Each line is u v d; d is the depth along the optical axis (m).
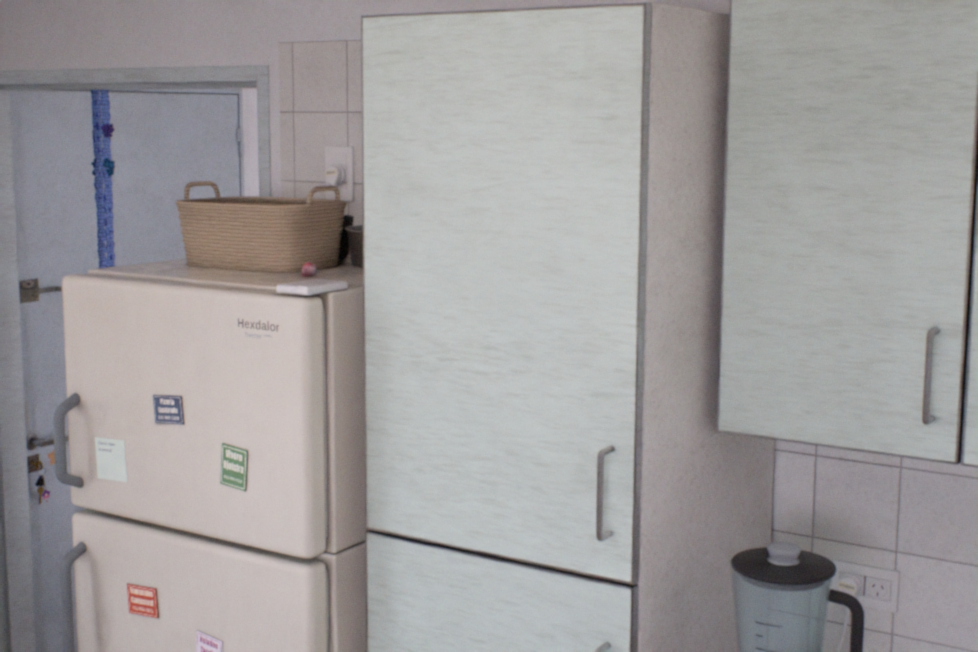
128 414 2.399
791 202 2.029
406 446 2.188
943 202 1.909
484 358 2.085
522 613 2.105
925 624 2.341
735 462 2.281
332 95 2.901
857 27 1.944
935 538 2.313
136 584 2.443
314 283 2.196
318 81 2.917
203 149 4.408
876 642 2.393
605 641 2.029
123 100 4.108
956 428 1.938
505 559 2.116
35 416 3.933
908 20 1.904
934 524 2.311
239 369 2.239
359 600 2.331
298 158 2.974
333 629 2.284
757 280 2.074
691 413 2.110
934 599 2.327
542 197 1.994
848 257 1.992
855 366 2.007
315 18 2.901
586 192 1.953
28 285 3.861
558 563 2.057
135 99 4.148
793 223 2.032
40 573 3.997
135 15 3.190
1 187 3.658
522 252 2.024
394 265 2.156
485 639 2.150
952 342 1.926
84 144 3.998
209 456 2.302
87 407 2.456
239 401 2.248
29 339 3.892
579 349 1.991
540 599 2.083
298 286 2.162
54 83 3.364
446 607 2.184
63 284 2.451
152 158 4.226
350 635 2.318
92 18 3.269
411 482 2.192
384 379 2.196
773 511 2.468
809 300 2.033
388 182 2.143
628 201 1.918
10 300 3.713
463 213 2.073
